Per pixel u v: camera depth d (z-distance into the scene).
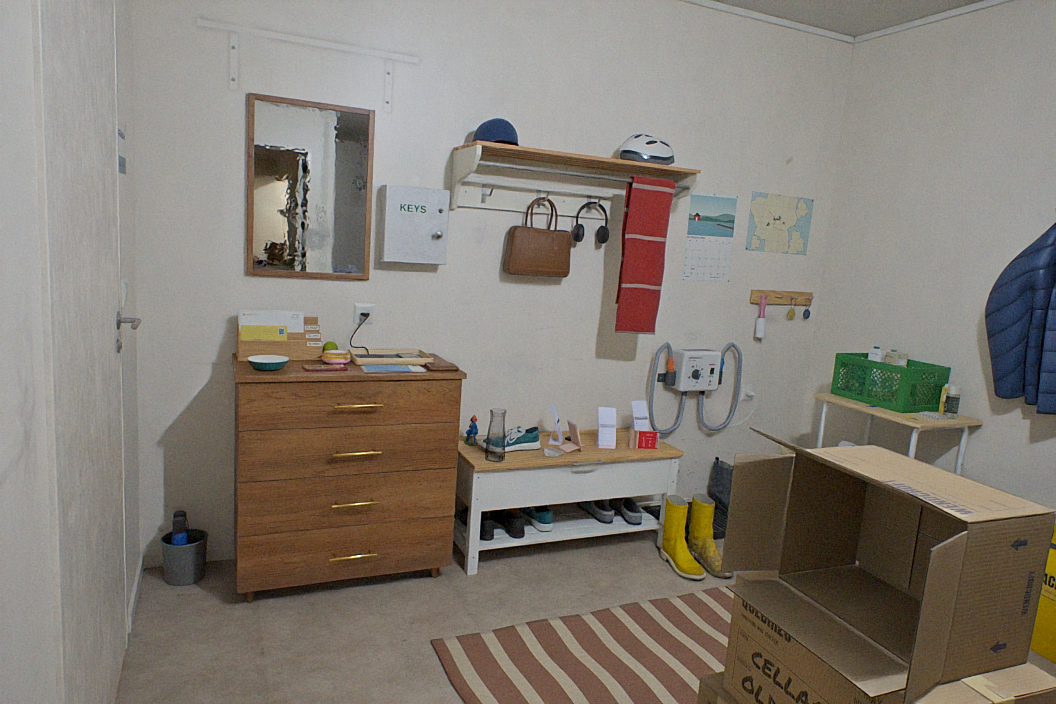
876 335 3.481
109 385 1.800
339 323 2.804
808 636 1.273
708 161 3.377
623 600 2.677
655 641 2.402
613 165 2.955
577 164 3.015
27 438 1.049
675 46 3.197
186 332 2.585
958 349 3.098
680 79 3.237
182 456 2.654
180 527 2.527
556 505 3.295
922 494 1.230
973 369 3.036
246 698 1.976
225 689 2.007
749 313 3.643
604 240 3.121
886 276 3.430
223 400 2.678
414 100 2.771
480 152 2.617
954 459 3.113
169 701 1.941
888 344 3.419
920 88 3.267
